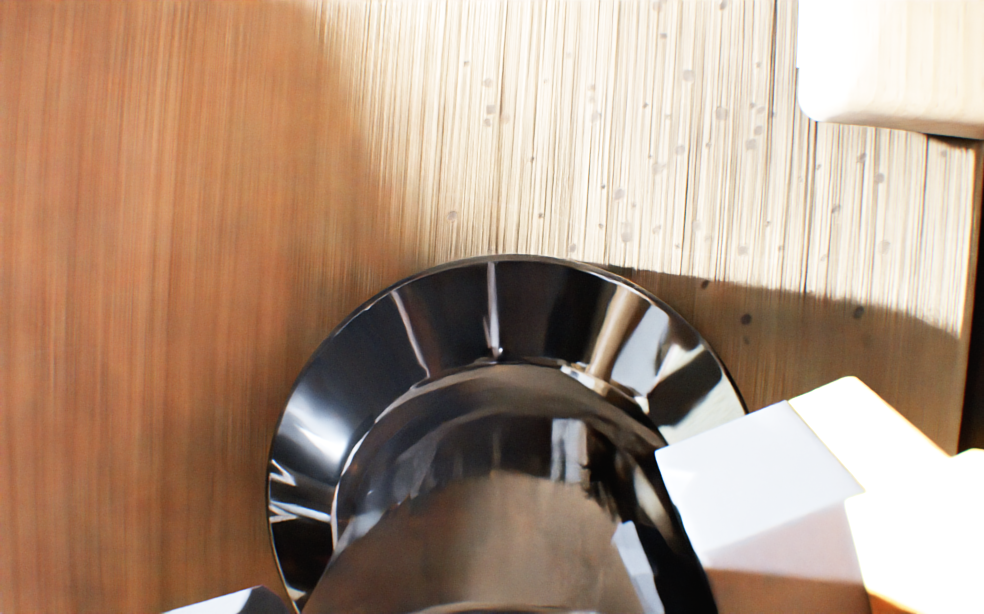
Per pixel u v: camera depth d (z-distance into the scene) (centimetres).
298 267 11.2
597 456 7.1
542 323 9.6
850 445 5.1
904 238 11.0
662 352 9.8
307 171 11.2
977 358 11.3
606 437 8.1
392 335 9.8
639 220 11.1
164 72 11.1
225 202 11.2
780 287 11.1
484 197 11.1
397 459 7.8
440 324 9.7
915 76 9.2
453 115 11.1
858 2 9.2
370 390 9.7
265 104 11.1
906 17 9.2
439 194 11.1
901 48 9.2
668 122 11.0
